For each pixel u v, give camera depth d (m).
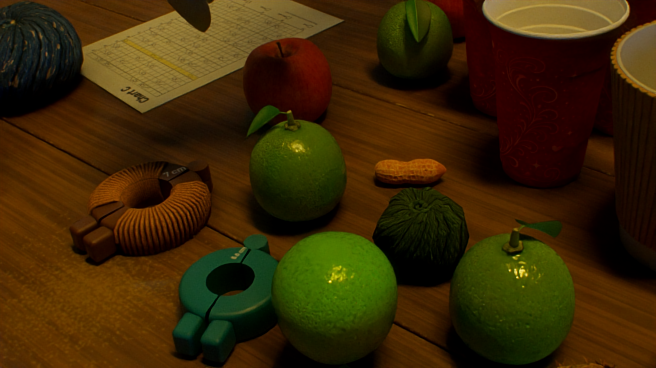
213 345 0.396
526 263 0.361
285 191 0.463
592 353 0.391
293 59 0.554
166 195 0.518
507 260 0.363
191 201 0.487
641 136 0.388
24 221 0.521
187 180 0.507
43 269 0.480
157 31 0.744
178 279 0.462
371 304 0.352
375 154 0.548
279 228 0.492
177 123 0.606
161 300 0.449
